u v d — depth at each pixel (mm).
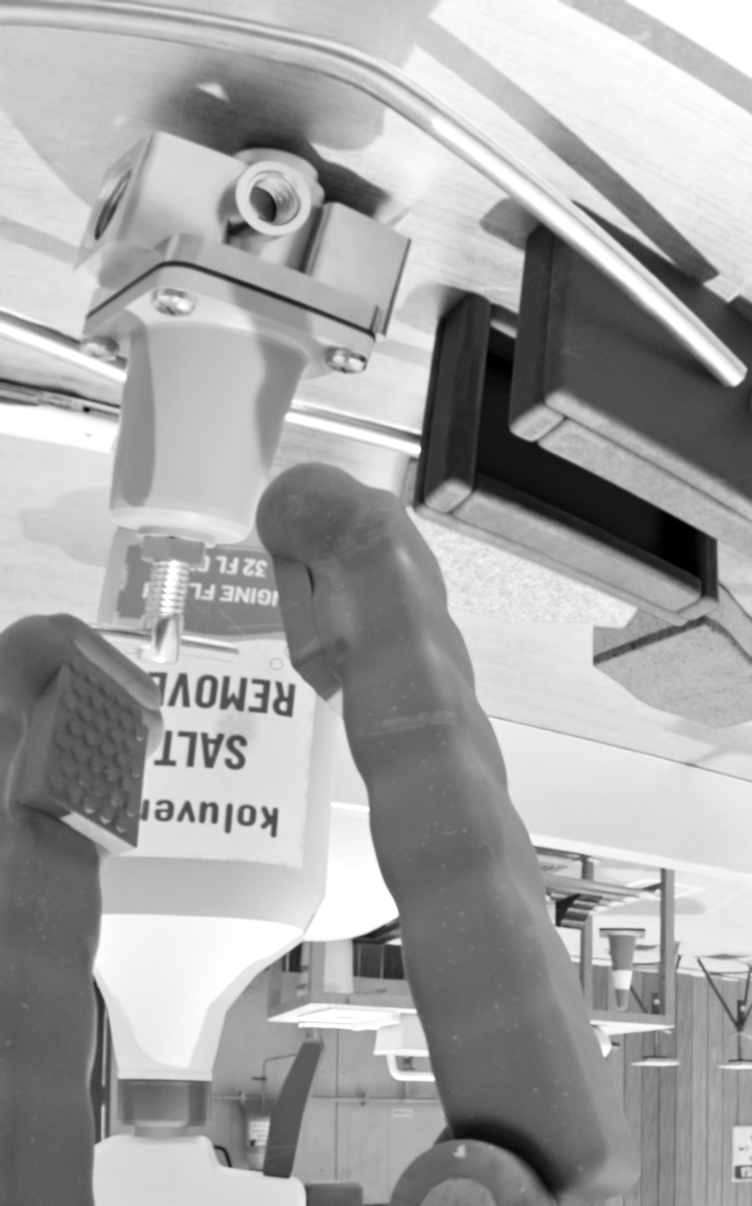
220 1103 4783
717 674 414
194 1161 314
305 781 317
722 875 634
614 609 355
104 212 139
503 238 189
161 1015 304
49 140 128
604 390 183
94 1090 4627
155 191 129
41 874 136
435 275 202
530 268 186
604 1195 115
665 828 596
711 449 206
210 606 298
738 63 130
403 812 115
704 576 269
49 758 134
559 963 116
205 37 92
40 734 135
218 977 312
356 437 225
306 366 180
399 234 173
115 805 150
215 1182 316
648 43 126
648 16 118
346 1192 338
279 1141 331
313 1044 336
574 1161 101
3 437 239
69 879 143
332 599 124
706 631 373
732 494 213
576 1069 105
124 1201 304
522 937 108
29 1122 128
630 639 394
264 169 138
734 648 389
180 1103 310
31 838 136
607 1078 118
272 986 3117
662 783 596
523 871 120
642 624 389
